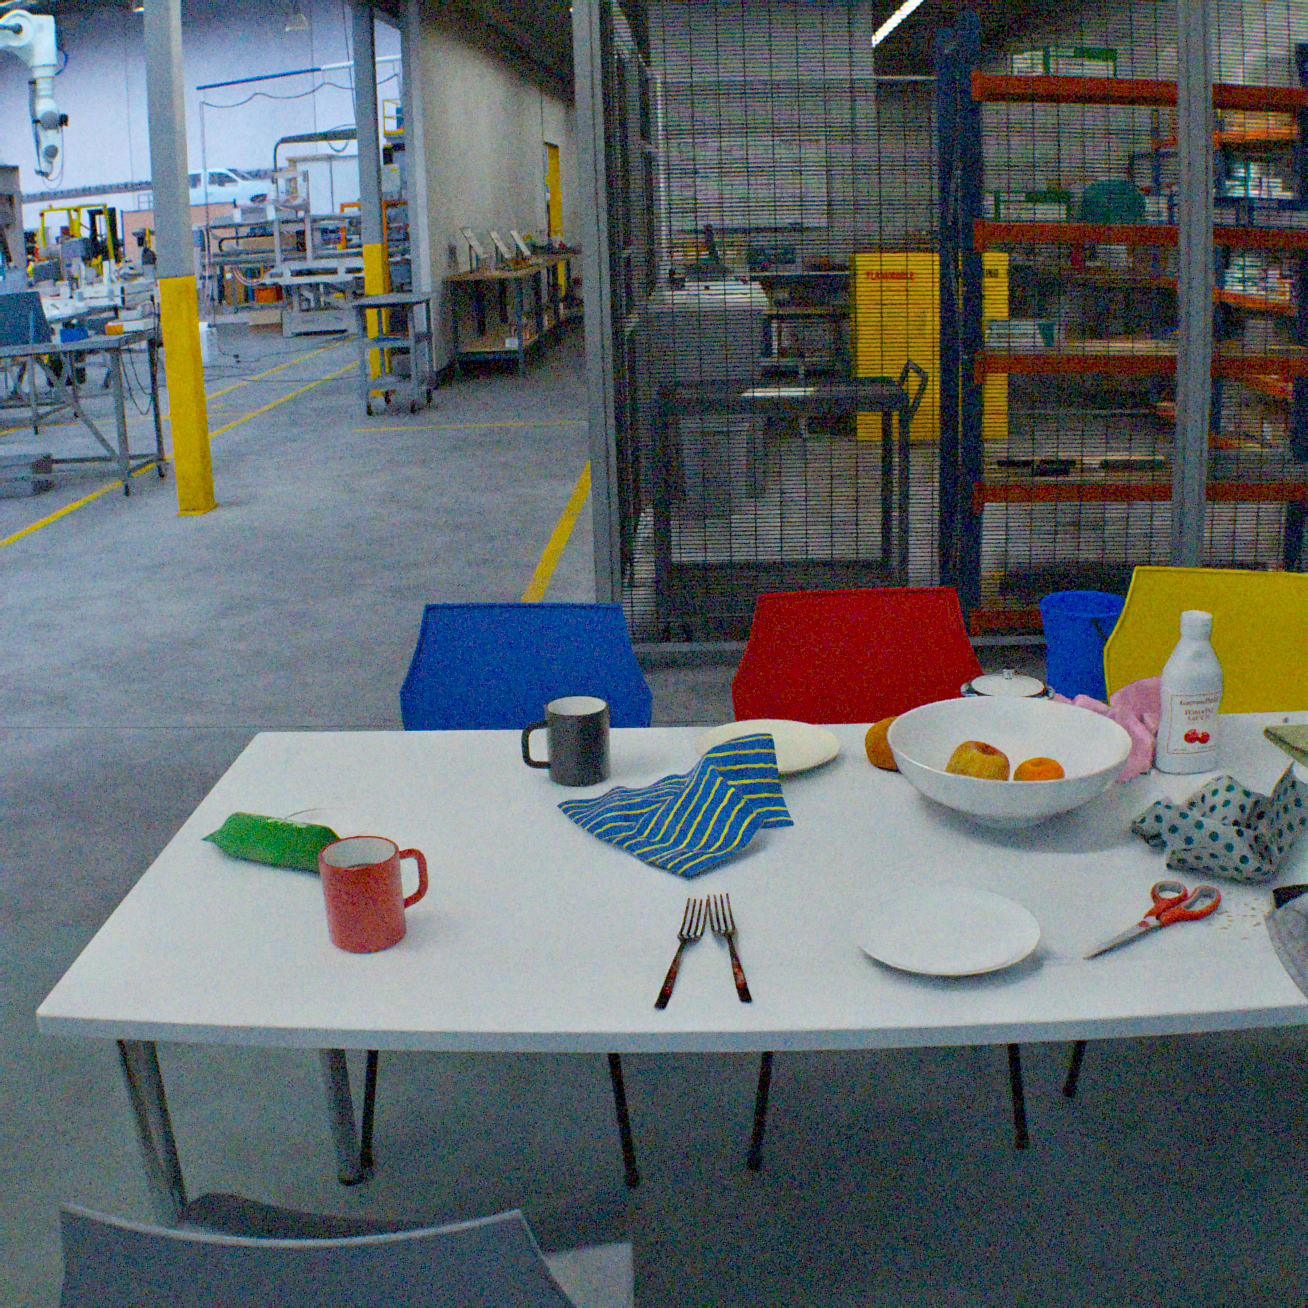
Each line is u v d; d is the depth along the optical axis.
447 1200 2.206
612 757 1.988
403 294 11.165
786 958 1.446
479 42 14.107
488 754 2.013
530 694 2.505
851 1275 2.003
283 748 2.057
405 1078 2.543
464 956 1.471
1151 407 9.079
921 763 1.804
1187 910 1.466
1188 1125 2.284
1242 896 1.510
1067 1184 2.167
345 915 1.467
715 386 5.133
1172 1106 2.340
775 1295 1.971
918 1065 2.525
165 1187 1.473
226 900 1.601
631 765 1.958
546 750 2.021
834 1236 2.091
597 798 1.848
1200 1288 1.899
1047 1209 2.113
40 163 15.625
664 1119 2.406
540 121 19.120
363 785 1.918
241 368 14.530
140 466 8.185
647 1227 2.133
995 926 1.470
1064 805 1.629
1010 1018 1.314
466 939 1.506
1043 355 4.340
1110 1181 2.163
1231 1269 1.929
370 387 10.565
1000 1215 2.109
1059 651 4.300
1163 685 1.829
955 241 4.792
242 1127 2.394
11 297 7.713
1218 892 1.498
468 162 13.500
